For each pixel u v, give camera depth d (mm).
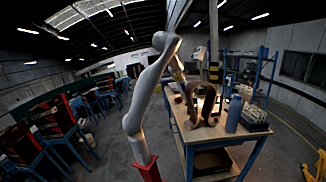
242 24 4585
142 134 599
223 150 1068
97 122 2830
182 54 8988
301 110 2045
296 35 1074
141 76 381
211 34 2780
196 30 6987
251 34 4773
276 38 1673
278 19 2308
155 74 378
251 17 3279
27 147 673
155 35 285
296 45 1246
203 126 628
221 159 1114
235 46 7211
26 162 668
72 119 1099
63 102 893
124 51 15500
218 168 955
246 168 841
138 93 415
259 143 643
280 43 1659
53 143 1048
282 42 1577
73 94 3333
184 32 7166
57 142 1041
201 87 1015
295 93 2052
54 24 4080
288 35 1270
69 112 1024
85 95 2168
